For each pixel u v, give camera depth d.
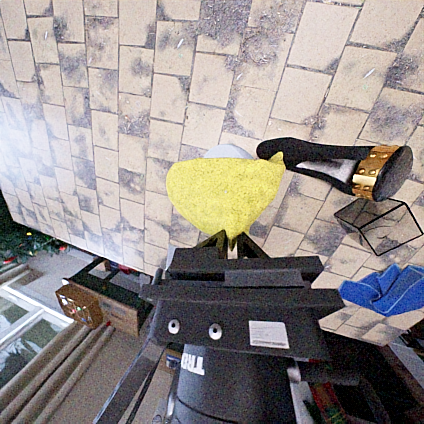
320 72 0.220
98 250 0.511
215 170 0.114
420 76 0.194
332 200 0.289
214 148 0.121
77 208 0.456
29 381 0.820
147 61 0.265
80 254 1.952
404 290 0.317
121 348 1.150
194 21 0.228
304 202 0.303
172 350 0.931
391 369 1.076
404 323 0.359
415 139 0.222
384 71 0.202
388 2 0.175
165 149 0.324
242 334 0.058
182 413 0.050
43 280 1.503
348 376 0.066
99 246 0.502
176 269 0.085
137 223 0.422
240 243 0.118
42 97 0.338
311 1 0.191
